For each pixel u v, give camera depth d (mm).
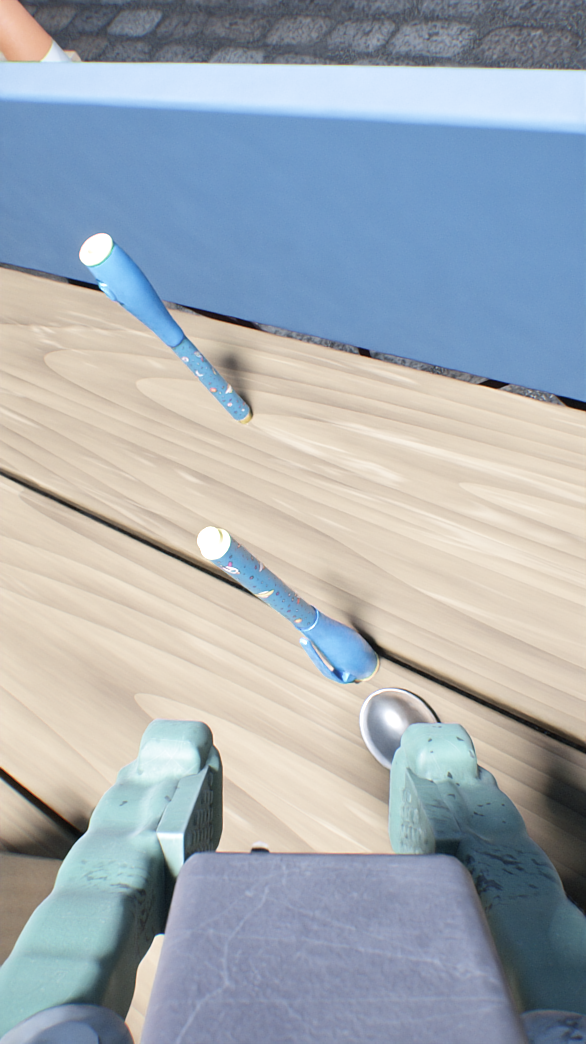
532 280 336
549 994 120
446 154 296
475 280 357
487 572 389
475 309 377
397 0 1634
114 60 1987
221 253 454
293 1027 67
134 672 446
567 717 347
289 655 412
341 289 423
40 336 604
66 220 521
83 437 540
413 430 438
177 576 461
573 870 322
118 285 380
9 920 329
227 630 433
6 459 562
